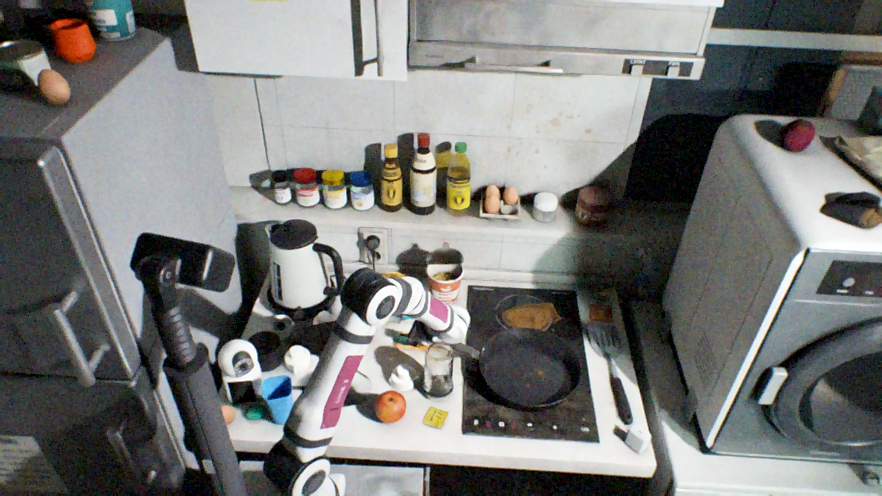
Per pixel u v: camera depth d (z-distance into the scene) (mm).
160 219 1271
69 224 977
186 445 1459
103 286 1079
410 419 1431
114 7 1201
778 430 1327
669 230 1711
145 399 1251
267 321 1655
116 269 1117
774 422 1274
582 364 1566
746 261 1217
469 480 1467
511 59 1215
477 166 1728
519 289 1772
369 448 1375
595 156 1691
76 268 1024
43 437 1325
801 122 1231
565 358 1557
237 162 1767
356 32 1199
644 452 1383
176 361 777
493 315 1689
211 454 883
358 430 1405
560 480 1447
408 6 1199
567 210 1769
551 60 1213
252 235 1771
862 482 1365
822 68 1519
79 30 1127
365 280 930
